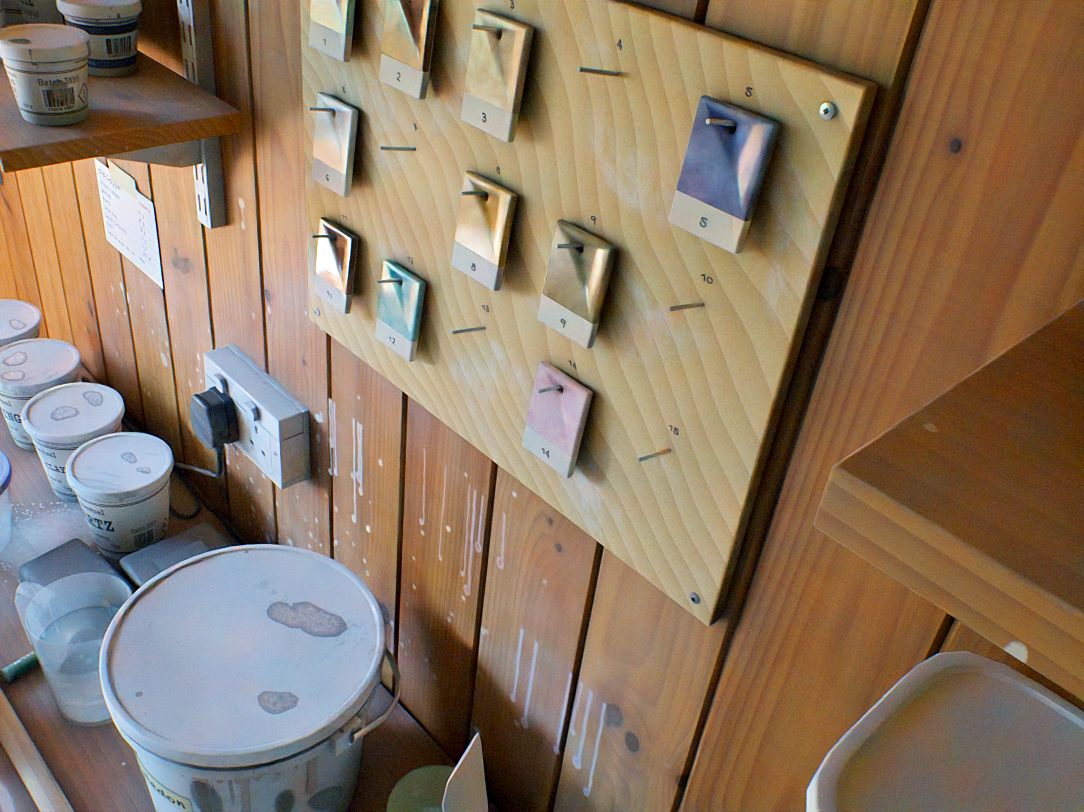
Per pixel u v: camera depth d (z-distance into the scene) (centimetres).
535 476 70.4
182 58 92.0
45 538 116.2
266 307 96.0
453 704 94.5
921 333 46.5
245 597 87.2
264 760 75.2
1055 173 39.9
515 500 75.7
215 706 77.6
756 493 56.9
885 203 45.7
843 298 49.0
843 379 50.5
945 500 20.9
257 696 78.8
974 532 20.1
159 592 86.6
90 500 108.3
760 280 50.6
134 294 121.5
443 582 88.1
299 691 79.6
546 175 59.6
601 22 52.7
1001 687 39.0
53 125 76.4
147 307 119.7
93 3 83.8
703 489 58.5
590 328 59.0
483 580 83.4
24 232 146.8
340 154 73.0
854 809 33.8
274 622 85.2
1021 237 41.7
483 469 77.5
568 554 72.9
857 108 43.8
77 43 74.1
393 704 84.8
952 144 42.6
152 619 84.0
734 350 53.4
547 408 65.0
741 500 56.6
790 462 54.8
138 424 134.4
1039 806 34.7
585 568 71.9
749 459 55.1
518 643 82.2
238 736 75.6
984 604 19.9
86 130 76.5
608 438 63.3
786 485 55.5
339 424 92.8
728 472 56.6
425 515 86.5
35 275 150.1
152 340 122.1
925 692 38.4
